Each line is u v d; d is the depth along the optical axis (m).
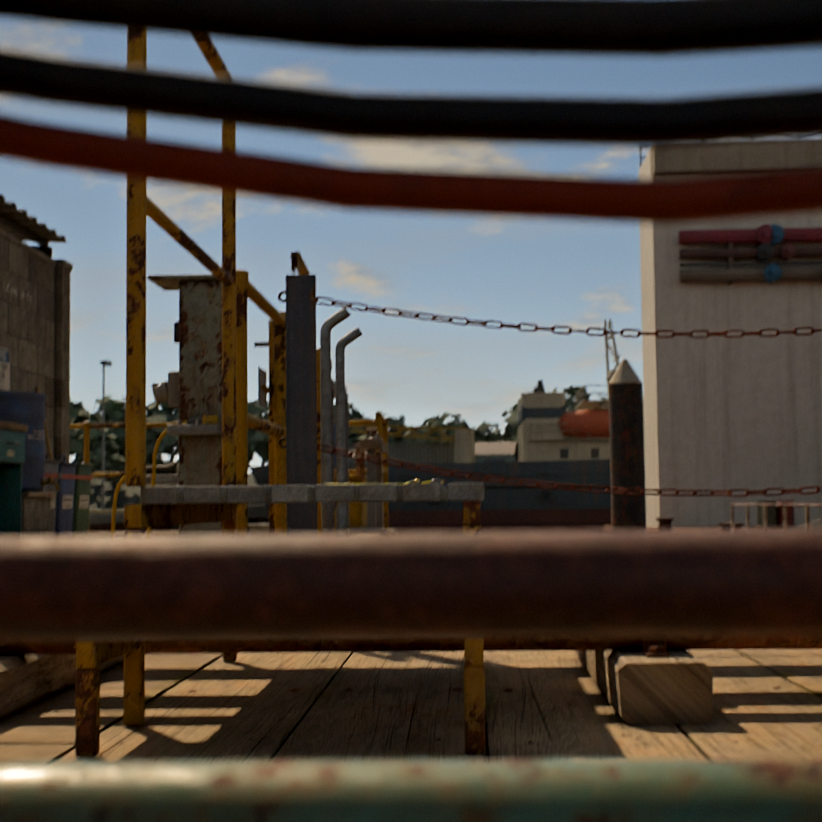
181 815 0.525
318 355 6.326
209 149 0.486
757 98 0.485
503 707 2.489
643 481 13.410
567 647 2.446
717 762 0.543
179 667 3.141
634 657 2.355
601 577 0.523
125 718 2.304
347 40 0.490
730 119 0.484
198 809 0.527
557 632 0.533
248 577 0.528
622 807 0.521
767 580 0.520
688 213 0.476
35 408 8.685
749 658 3.237
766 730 2.205
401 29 0.486
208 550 0.535
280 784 0.534
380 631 0.533
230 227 3.302
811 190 0.473
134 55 2.384
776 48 0.489
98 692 2.042
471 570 0.525
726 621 0.525
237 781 0.536
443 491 2.690
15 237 10.136
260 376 4.991
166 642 2.461
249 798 0.529
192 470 4.587
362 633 0.535
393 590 0.525
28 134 0.489
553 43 0.486
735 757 1.975
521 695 2.639
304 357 3.986
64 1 0.489
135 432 2.340
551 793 0.526
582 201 0.477
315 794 0.529
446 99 0.492
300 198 0.486
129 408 2.345
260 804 0.527
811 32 0.482
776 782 0.527
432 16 0.484
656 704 2.267
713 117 0.484
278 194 0.486
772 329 3.995
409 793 0.528
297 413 3.976
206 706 2.536
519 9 0.483
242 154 0.485
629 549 0.528
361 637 0.539
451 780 0.533
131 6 0.489
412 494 2.341
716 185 0.475
